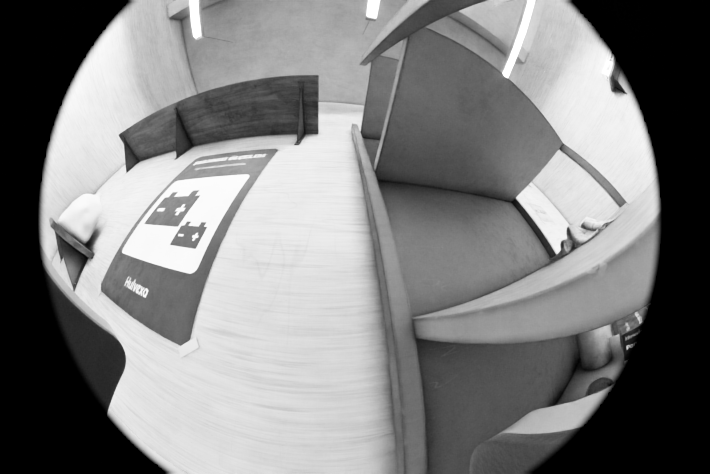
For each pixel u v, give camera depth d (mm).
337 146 593
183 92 910
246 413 80
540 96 681
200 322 146
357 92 1615
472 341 75
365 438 80
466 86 195
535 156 296
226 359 125
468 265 265
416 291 225
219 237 253
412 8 68
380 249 239
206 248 230
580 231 126
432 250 283
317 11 726
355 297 224
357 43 1083
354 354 166
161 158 497
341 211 344
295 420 91
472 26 617
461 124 270
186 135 509
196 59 761
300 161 479
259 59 1081
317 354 160
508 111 211
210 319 155
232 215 295
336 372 146
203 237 244
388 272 213
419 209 363
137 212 237
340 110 1259
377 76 435
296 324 184
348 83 1509
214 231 259
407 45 152
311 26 872
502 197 489
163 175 382
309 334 178
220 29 592
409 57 170
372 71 419
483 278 245
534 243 344
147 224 222
